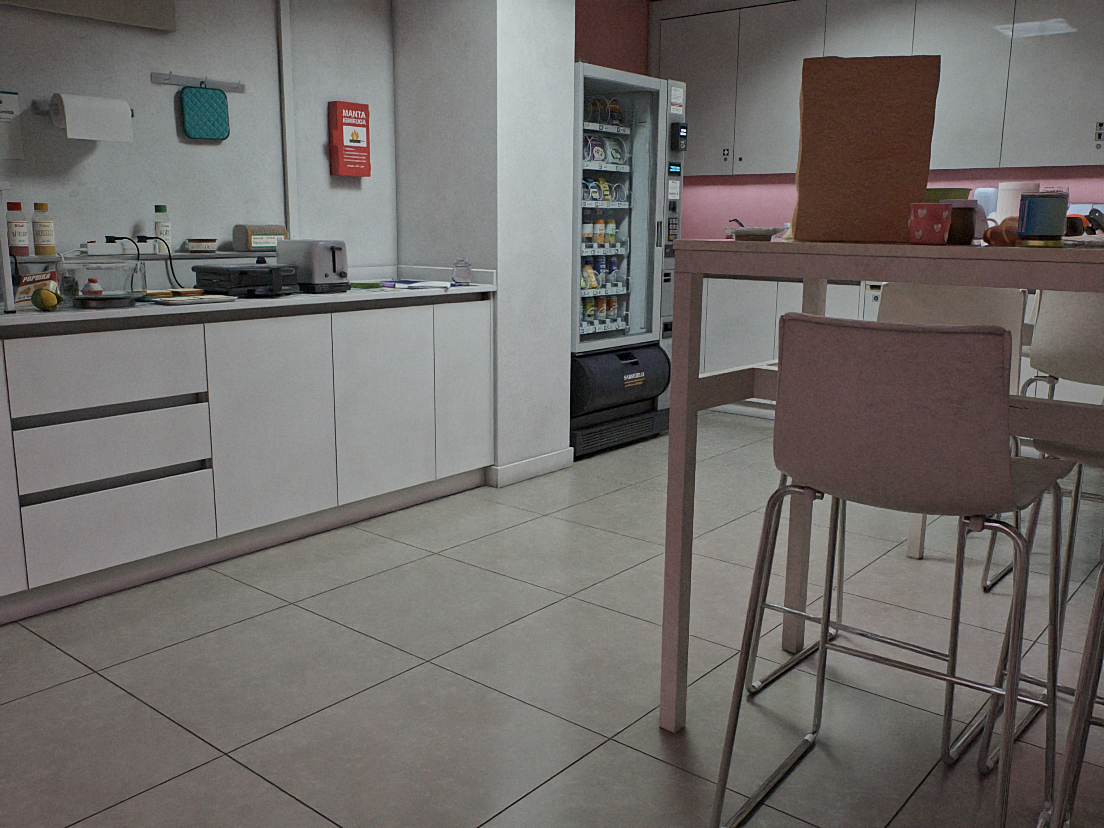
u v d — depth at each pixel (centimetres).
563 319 443.5
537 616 285.6
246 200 380.8
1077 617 288.4
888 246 171.4
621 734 220.2
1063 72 472.8
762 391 225.2
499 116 394.0
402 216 438.0
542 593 303.3
